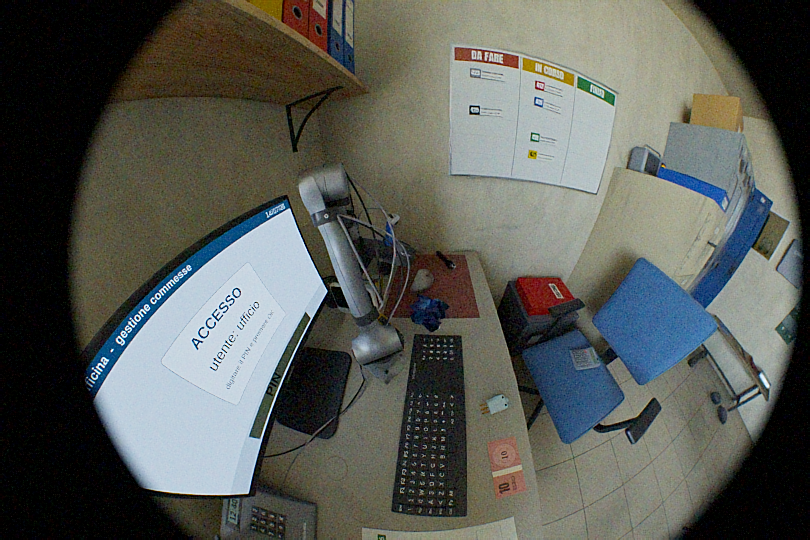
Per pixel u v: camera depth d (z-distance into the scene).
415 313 0.549
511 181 0.715
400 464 0.203
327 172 0.201
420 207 0.810
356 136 0.596
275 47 0.093
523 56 0.354
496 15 0.251
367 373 0.378
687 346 0.187
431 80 0.463
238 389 0.130
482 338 0.468
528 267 1.028
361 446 0.231
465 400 0.327
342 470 0.180
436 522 0.110
